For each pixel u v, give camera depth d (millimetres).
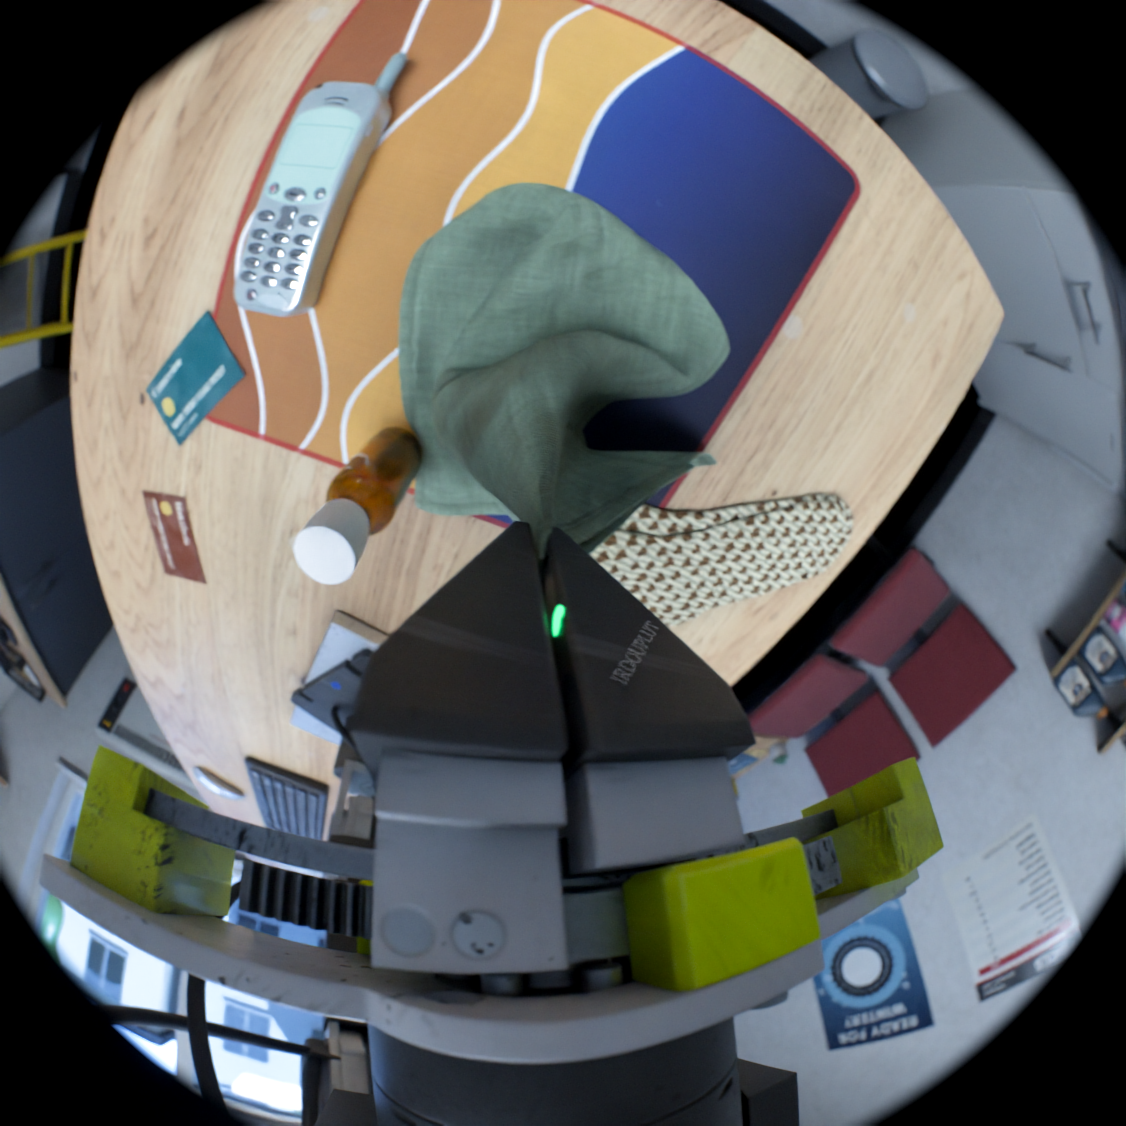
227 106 75
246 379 188
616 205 156
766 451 247
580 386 142
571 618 69
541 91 112
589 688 56
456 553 278
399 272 169
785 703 1365
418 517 259
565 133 130
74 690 977
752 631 349
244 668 338
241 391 191
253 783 484
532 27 83
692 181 146
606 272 168
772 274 177
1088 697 480
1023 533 902
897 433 238
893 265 164
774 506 267
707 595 305
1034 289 353
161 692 366
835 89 91
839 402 226
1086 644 533
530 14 76
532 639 62
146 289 133
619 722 51
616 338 148
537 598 72
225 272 145
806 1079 562
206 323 159
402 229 155
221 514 239
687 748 51
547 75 106
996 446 1048
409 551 274
